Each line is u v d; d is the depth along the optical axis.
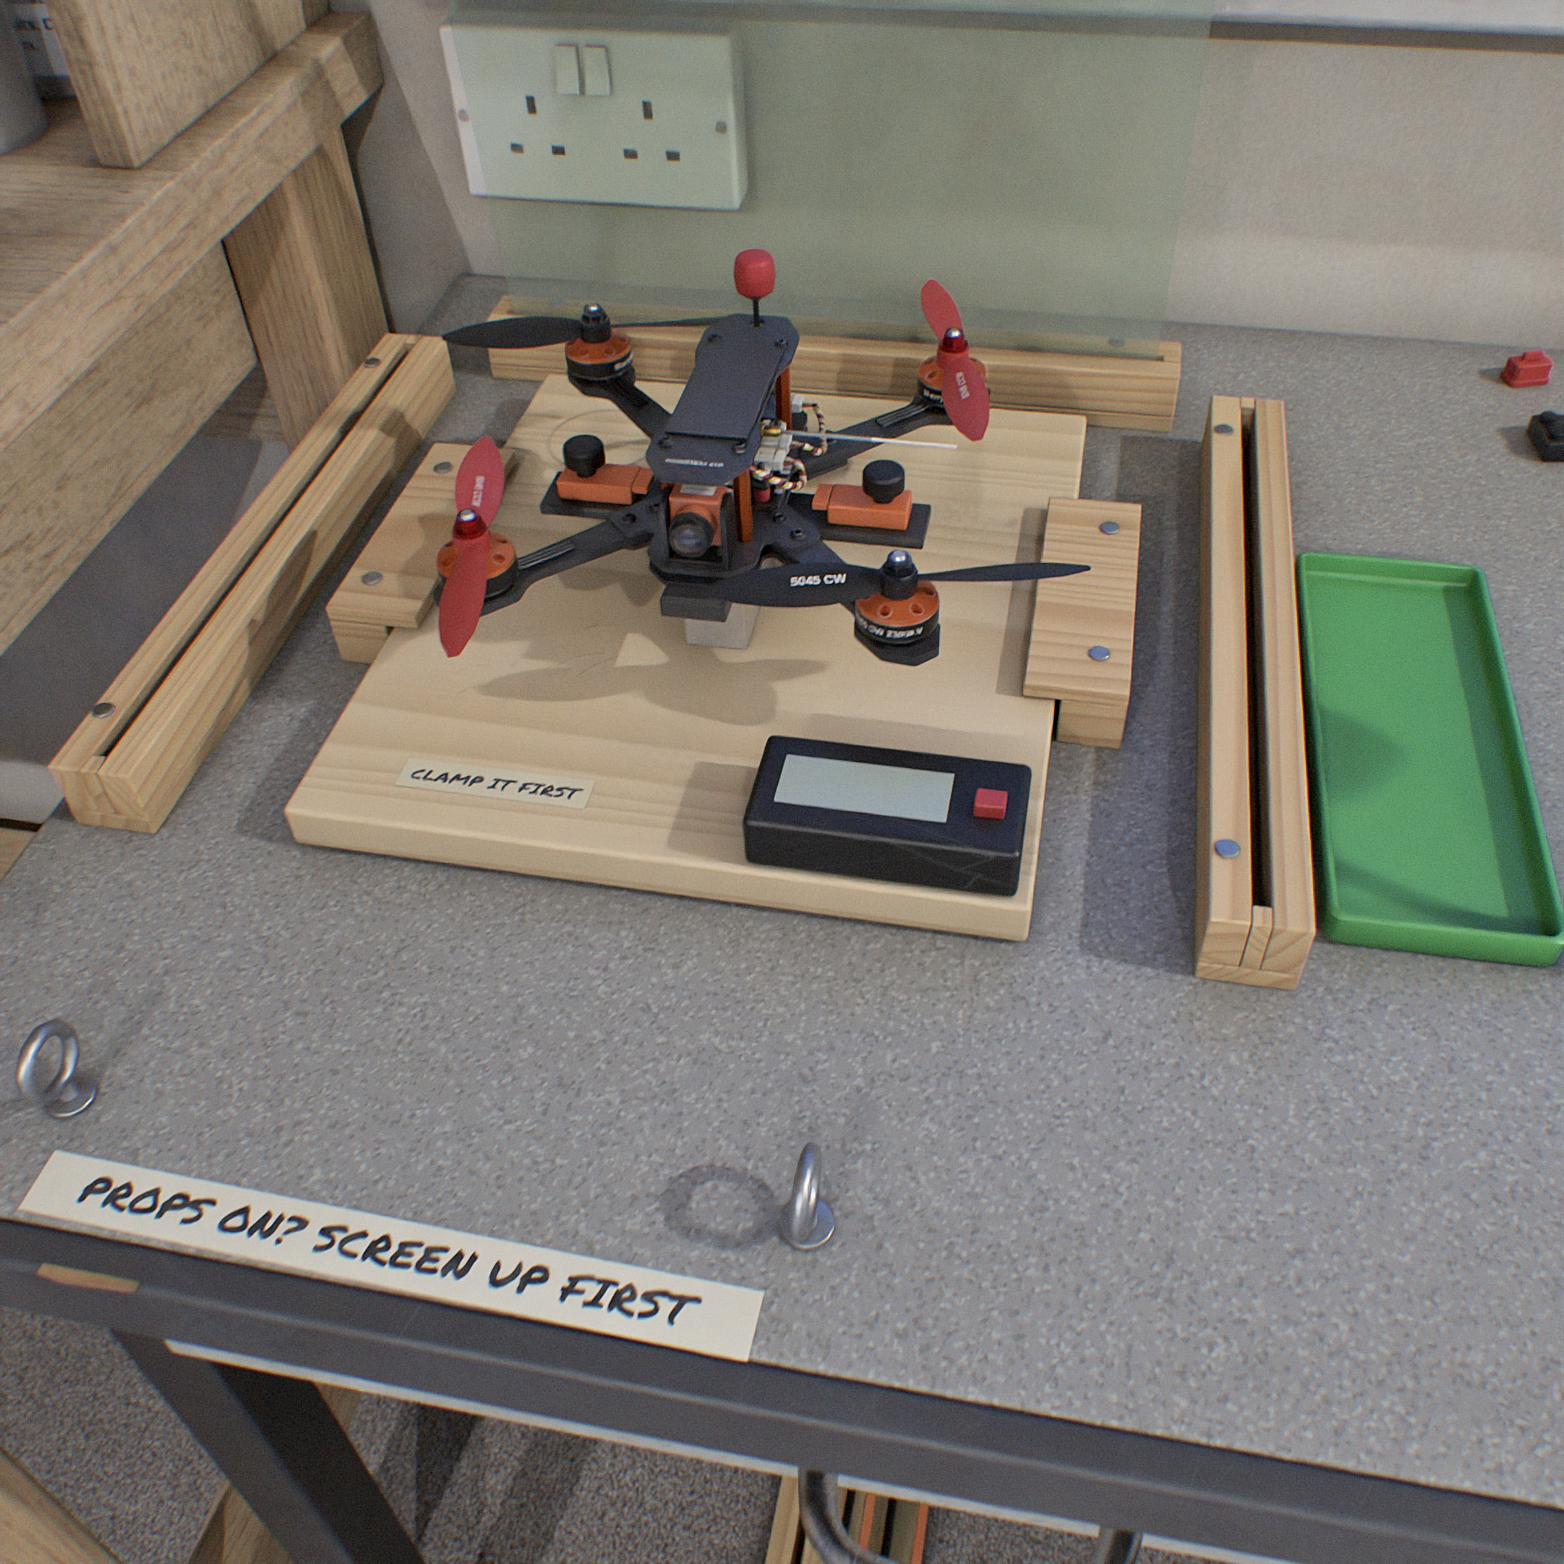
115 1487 1.114
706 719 0.545
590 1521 1.088
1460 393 0.724
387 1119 0.452
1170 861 0.516
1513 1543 0.357
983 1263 0.413
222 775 0.561
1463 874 0.502
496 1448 1.127
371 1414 1.148
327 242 0.778
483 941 0.500
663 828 0.507
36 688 1.188
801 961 0.490
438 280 0.855
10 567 0.638
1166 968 0.483
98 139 0.612
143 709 0.544
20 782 1.282
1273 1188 0.426
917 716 0.543
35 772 1.268
